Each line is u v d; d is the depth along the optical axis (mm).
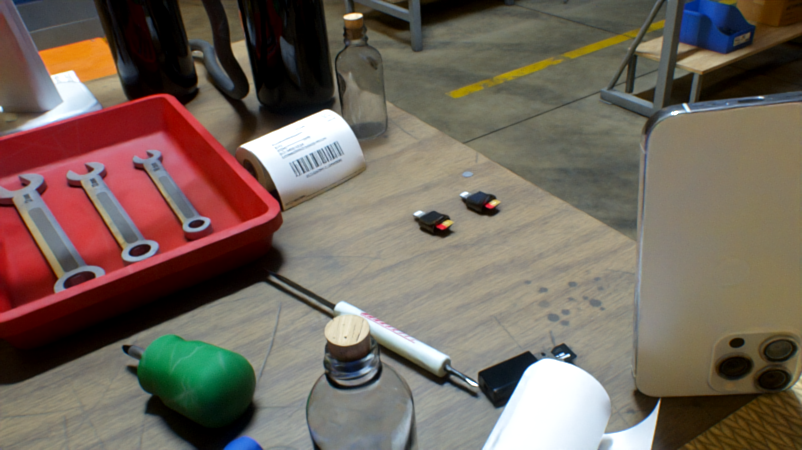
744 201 250
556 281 390
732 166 243
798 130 233
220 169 495
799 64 2733
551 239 425
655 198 253
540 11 3644
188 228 454
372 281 405
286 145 491
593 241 420
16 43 578
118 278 373
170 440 317
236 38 3721
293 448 307
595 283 385
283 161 483
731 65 2787
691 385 305
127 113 593
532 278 394
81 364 366
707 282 272
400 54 3261
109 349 375
